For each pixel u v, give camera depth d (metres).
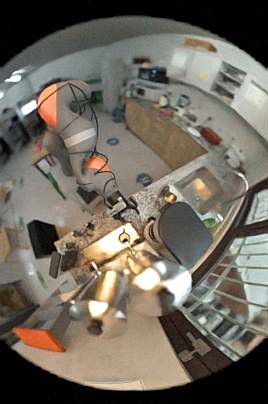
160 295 0.153
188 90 0.912
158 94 1.228
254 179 0.611
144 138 1.928
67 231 1.440
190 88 0.857
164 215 0.365
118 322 0.142
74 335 0.204
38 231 0.967
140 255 0.364
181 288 0.173
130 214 0.680
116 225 0.652
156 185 0.761
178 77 0.676
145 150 2.050
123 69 1.257
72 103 0.232
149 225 0.625
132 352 0.100
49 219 1.468
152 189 0.748
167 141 1.497
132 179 1.796
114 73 1.302
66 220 1.493
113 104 2.270
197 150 1.142
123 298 0.245
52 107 0.185
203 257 0.470
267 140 0.361
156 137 1.641
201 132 1.052
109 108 2.354
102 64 1.022
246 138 0.720
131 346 0.130
